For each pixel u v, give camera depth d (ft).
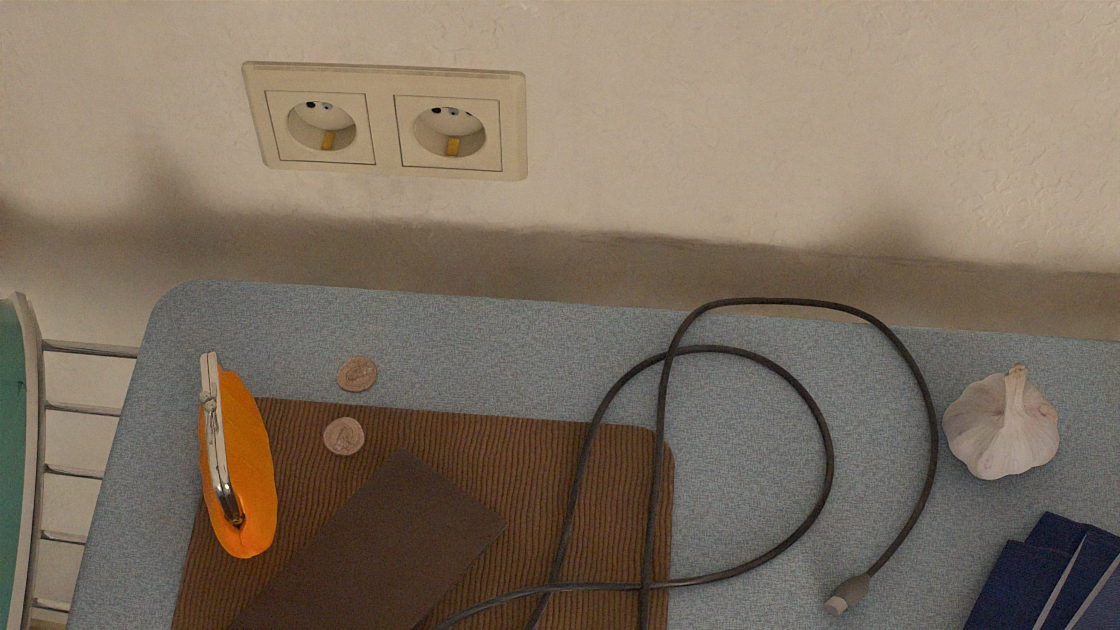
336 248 2.603
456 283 2.667
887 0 1.966
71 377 3.121
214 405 1.861
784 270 2.546
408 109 2.218
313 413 2.190
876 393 2.231
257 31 2.127
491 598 1.978
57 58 2.198
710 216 2.433
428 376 2.246
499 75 2.162
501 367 2.259
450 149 2.323
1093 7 1.917
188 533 2.059
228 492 1.849
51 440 3.418
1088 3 1.912
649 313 2.328
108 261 2.701
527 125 2.273
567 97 2.209
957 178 2.284
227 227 2.573
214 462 1.848
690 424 2.194
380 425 2.178
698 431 2.186
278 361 2.261
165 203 2.524
